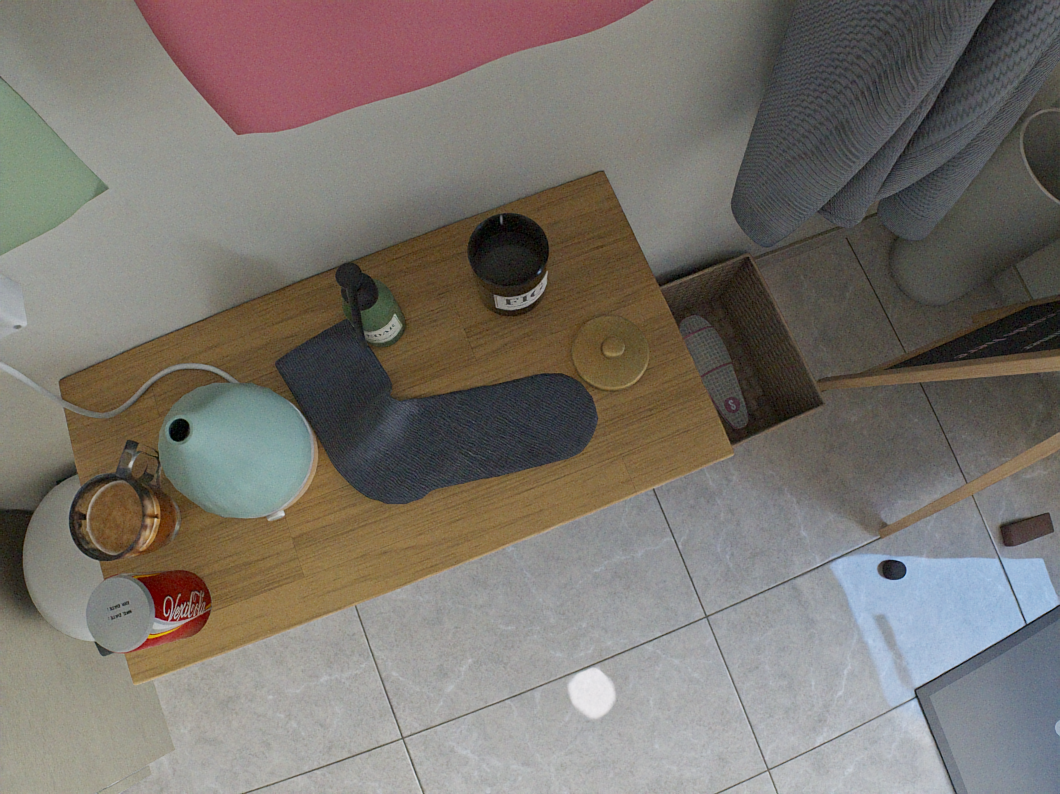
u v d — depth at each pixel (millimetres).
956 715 1185
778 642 1228
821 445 1305
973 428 1307
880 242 1393
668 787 1177
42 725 898
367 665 1231
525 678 1223
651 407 685
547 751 1195
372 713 1212
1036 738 1169
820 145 550
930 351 1146
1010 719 1179
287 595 650
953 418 1312
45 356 646
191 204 528
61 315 593
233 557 658
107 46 356
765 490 1288
